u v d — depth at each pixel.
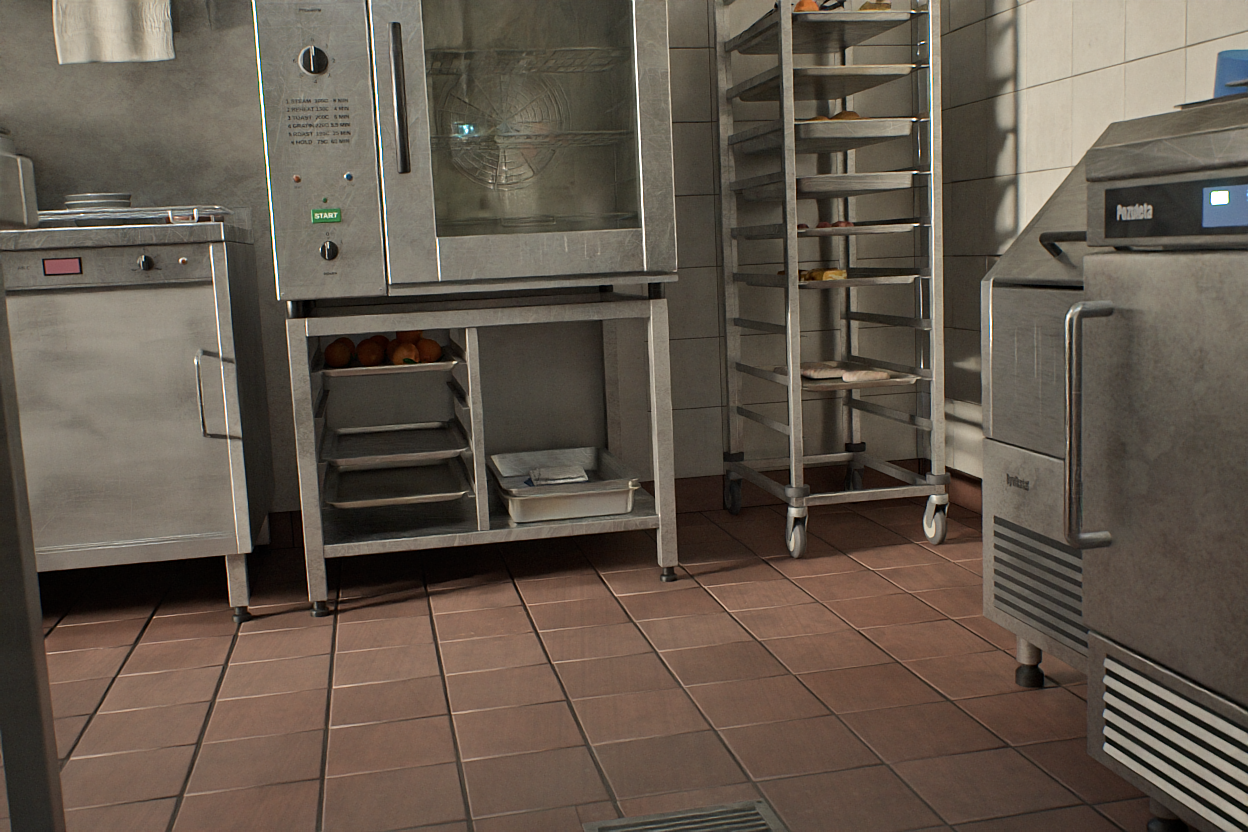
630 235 2.715
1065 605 1.904
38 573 3.272
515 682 2.272
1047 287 2.084
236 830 1.728
